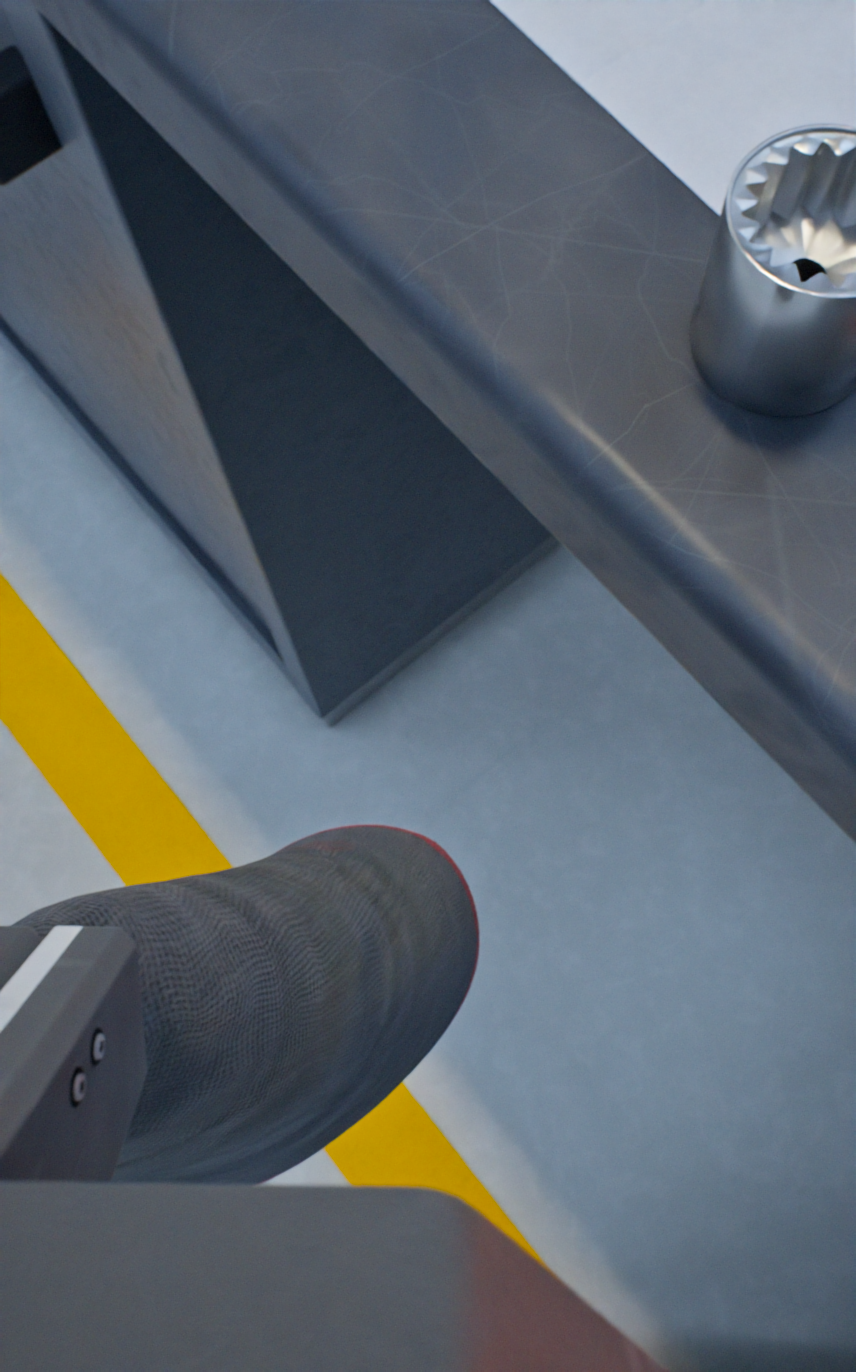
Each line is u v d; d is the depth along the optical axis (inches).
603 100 12.30
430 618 49.09
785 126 12.11
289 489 32.47
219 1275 2.36
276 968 7.11
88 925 5.47
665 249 11.70
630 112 12.24
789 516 10.72
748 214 9.78
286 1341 2.21
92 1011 4.46
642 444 11.01
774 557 10.59
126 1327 2.24
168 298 23.25
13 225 33.71
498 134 12.23
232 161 13.00
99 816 50.47
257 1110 7.69
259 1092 7.45
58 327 39.91
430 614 48.70
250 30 12.79
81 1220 2.50
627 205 11.89
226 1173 9.17
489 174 12.07
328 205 12.12
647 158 12.07
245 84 12.55
